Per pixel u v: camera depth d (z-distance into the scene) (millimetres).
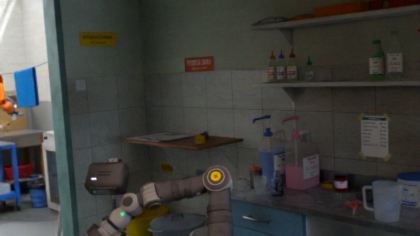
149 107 3860
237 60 3141
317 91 2738
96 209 3617
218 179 1028
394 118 2436
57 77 3399
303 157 2604
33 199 5769
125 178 1124
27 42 6704
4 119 6604
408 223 2016
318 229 2416
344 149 2656
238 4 3083
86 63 3518
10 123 6662
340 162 2683
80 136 3506
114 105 3692
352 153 2624
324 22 2520
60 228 3855
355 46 2544
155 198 1039
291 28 2803
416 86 2341
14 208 5823
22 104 4579
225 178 1031
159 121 3788
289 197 2503
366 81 2310
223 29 3199
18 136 6209
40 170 6853
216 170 1039
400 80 2229
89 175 1124
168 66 3639
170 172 3760
